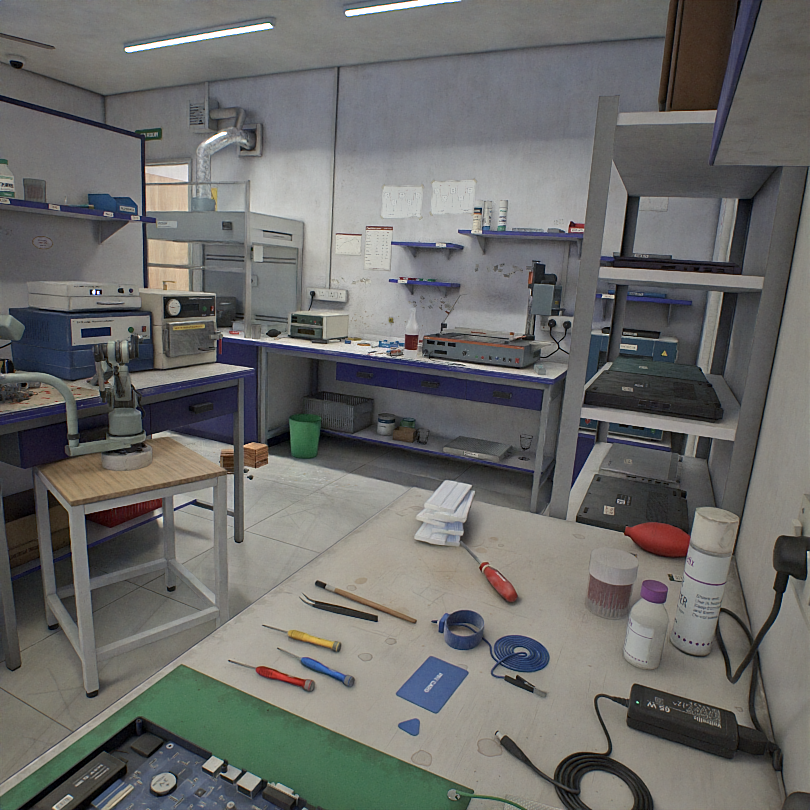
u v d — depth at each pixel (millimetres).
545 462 3533
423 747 566
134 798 468
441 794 510
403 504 1183
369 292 4035
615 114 1005
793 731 545
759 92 166
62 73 4214
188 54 3740
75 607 2009
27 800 446
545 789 524
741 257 1660
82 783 469
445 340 3305
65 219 2230
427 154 3690
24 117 2021
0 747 1393
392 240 3895
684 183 1485
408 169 3761
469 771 540
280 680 648
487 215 3513
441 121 3614
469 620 781
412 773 531
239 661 674
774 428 882
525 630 774
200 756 517
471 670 686
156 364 2251
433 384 3216
